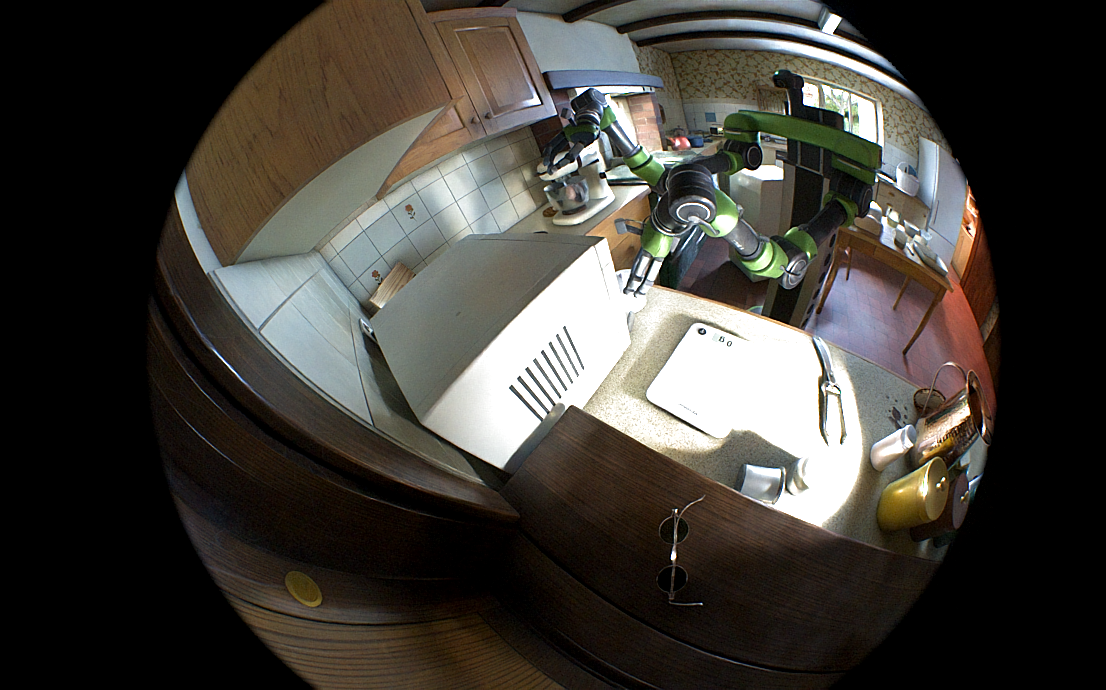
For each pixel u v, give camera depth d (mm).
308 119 71
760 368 425
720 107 1993
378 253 881
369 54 68
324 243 670
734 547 198
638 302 604
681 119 2380
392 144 207
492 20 415
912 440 121
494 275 389
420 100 146
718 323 526
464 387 269
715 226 323
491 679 78
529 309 305
